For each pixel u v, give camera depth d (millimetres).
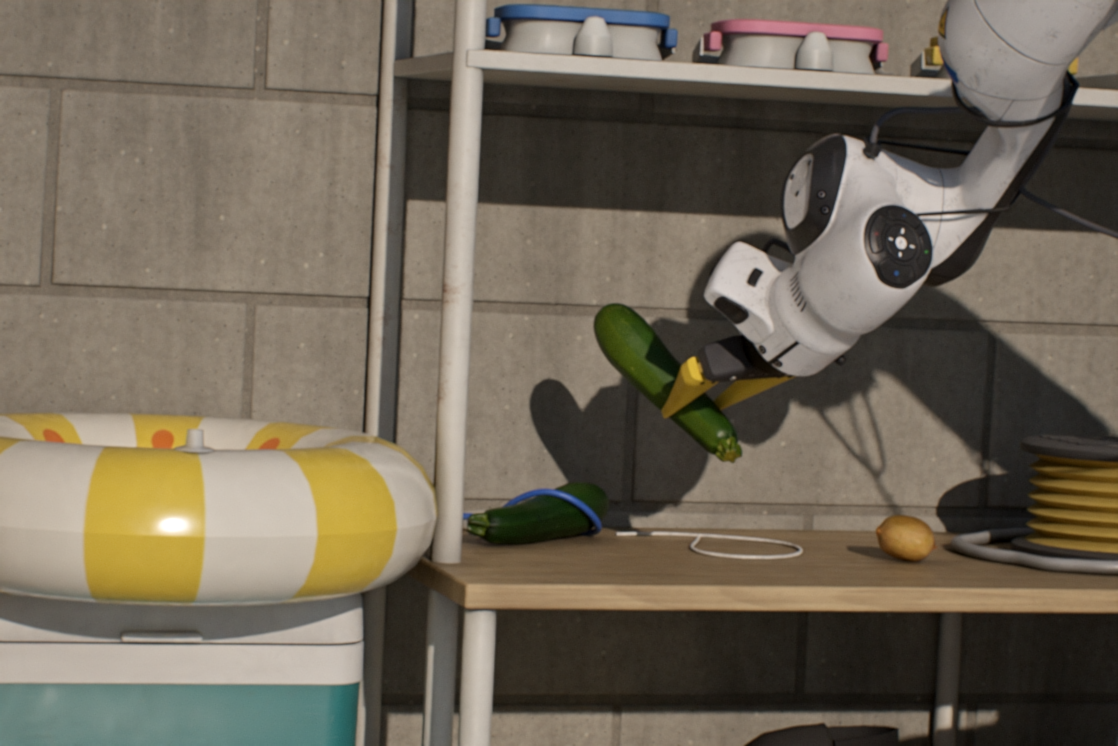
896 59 3041
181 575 2355
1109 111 2869
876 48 2793
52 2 2789
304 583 2407
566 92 2941
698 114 2985
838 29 2738
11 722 2502
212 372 2857
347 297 2895
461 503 2618
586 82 2778
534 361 2950
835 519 3056
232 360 2862
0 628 2493
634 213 2971
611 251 2966
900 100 2845
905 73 3045
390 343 2875
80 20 2798
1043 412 3117
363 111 2882
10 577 2374
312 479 2409
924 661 3096
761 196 3010
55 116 2801
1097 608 2649
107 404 2829
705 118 2990
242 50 2845
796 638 3054
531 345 2948
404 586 2927
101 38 2805
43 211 2801
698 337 2999
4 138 2785
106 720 2522
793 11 3005
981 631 3113
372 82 2883
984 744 3123
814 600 2569
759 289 2519
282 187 2864
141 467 2361
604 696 3001
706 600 2540
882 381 3061
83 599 2387
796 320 2484
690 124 2986
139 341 2834
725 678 3033
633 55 2685
